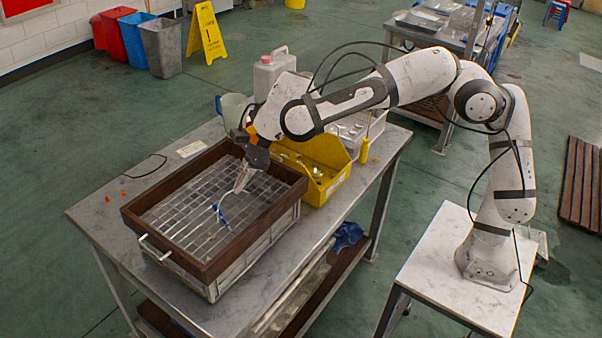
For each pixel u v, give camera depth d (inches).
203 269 34.39
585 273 85.22
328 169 57.64
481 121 32.99
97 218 47.21
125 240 44.91
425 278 46.41
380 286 81.41
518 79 172.23
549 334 72.51
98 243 44.20
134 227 39.27
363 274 83.66
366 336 72.16
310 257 46.23
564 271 85.73
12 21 133.16
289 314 47.70
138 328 64.59
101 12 151.08
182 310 38.46
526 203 36.30
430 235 52.01
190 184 46.66
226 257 36.46
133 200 40.46
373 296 79.38
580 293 80.59
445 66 33.02
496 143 36.55
